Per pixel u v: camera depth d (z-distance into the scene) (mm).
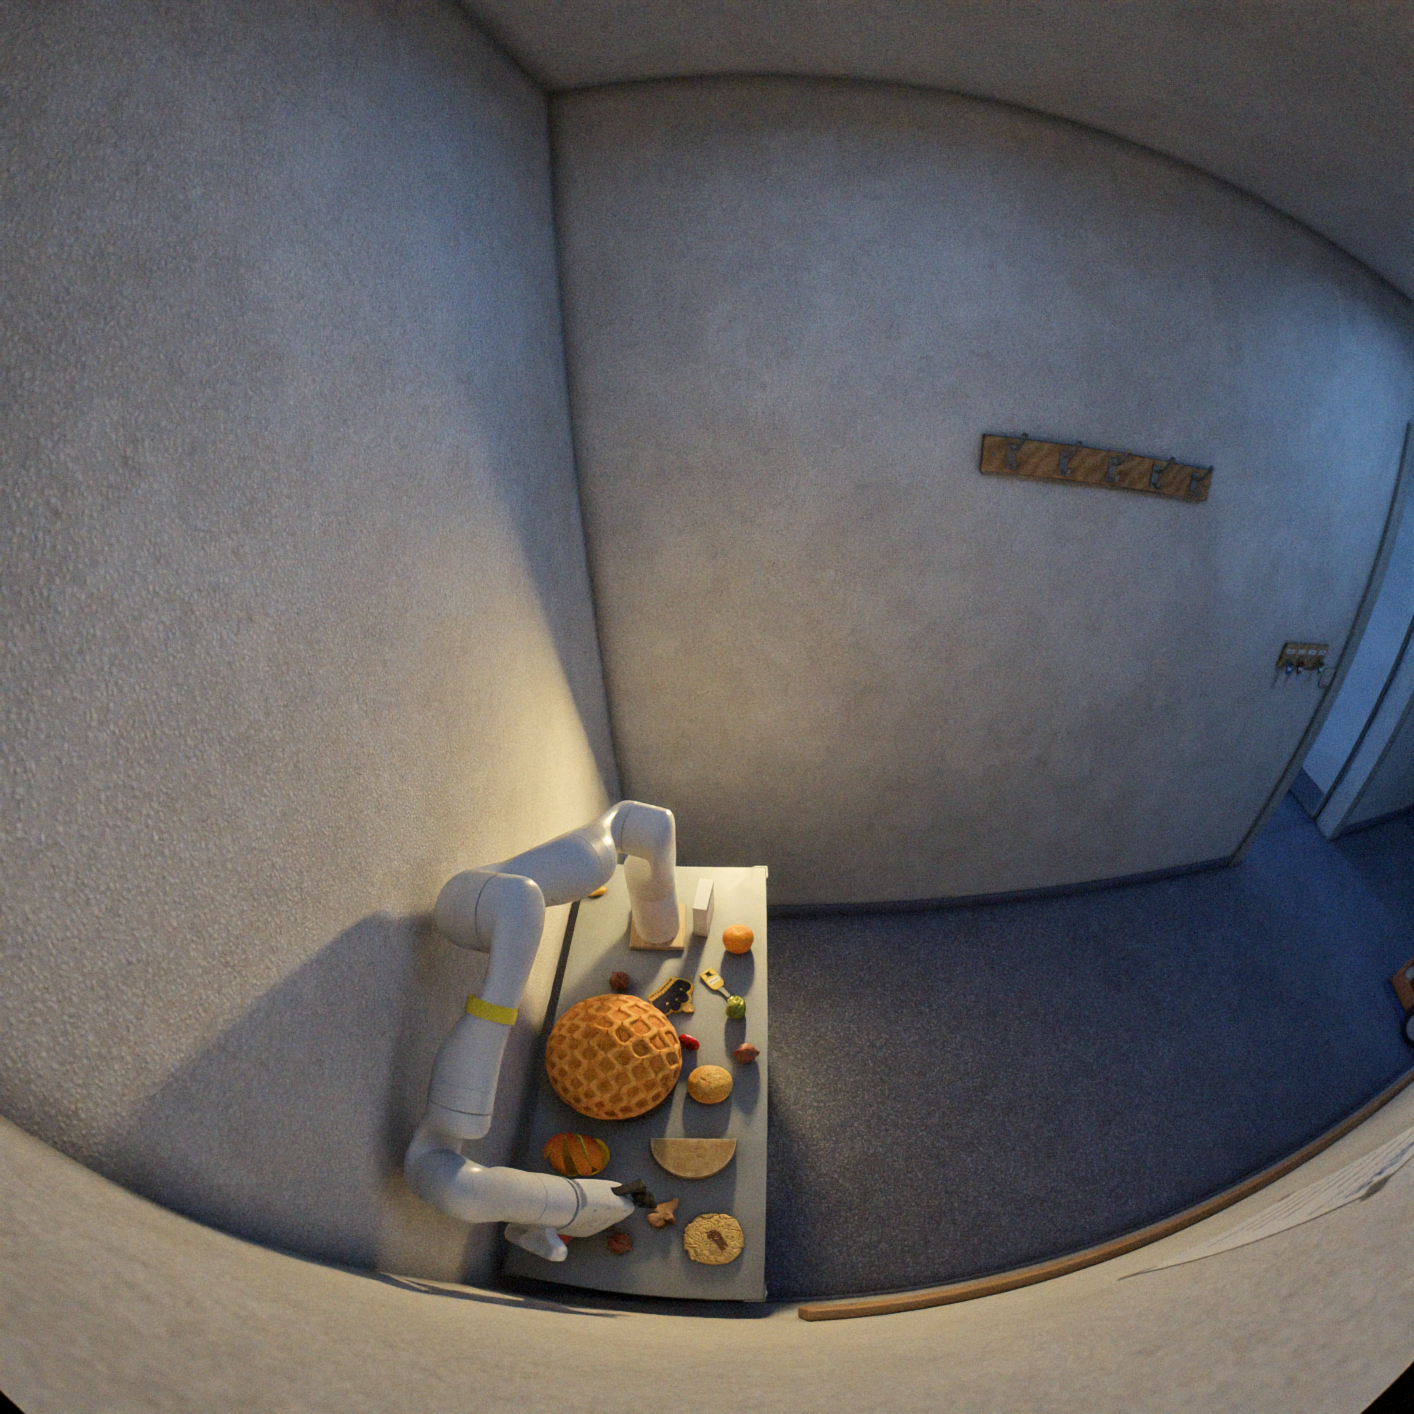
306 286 374
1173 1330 76
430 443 644
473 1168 438
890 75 736
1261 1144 941
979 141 823
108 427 217
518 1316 319
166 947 260
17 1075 116
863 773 1750
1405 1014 971
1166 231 837
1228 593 1317
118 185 156
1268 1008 1356
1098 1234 944
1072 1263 441
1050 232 912
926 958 1925
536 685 1066
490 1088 496
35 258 123
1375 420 903
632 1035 829
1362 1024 1077
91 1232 64
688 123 873
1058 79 574
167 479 275
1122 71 458
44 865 178
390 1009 523
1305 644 1355
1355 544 1137
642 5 512
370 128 381
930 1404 91
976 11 433
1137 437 1136
